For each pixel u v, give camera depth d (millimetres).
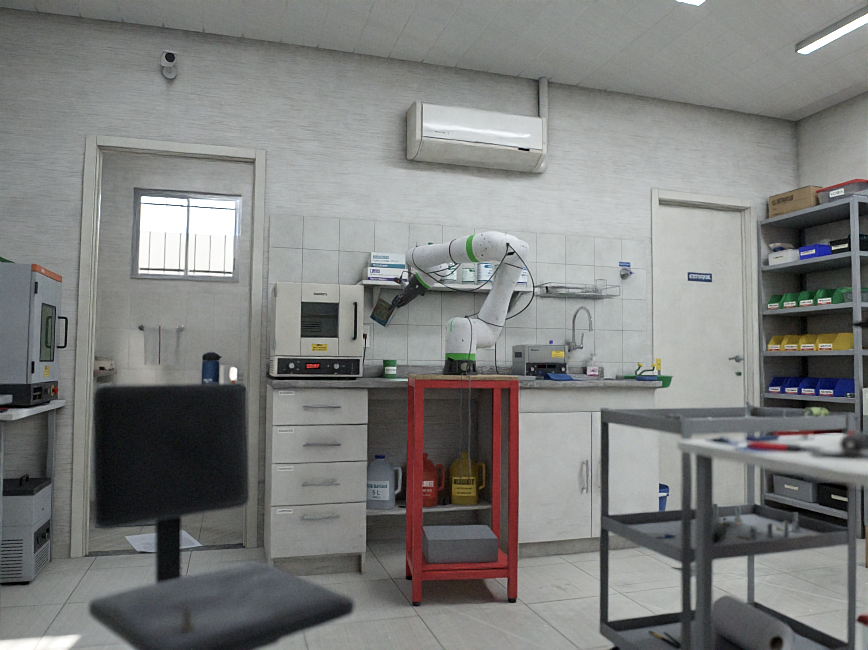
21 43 3229
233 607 1411
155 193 5079
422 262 3018
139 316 4947
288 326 3092
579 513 3362
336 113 3684
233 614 1362
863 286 4032
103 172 4920
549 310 3997
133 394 1561
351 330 3178
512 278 2931
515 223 3971
